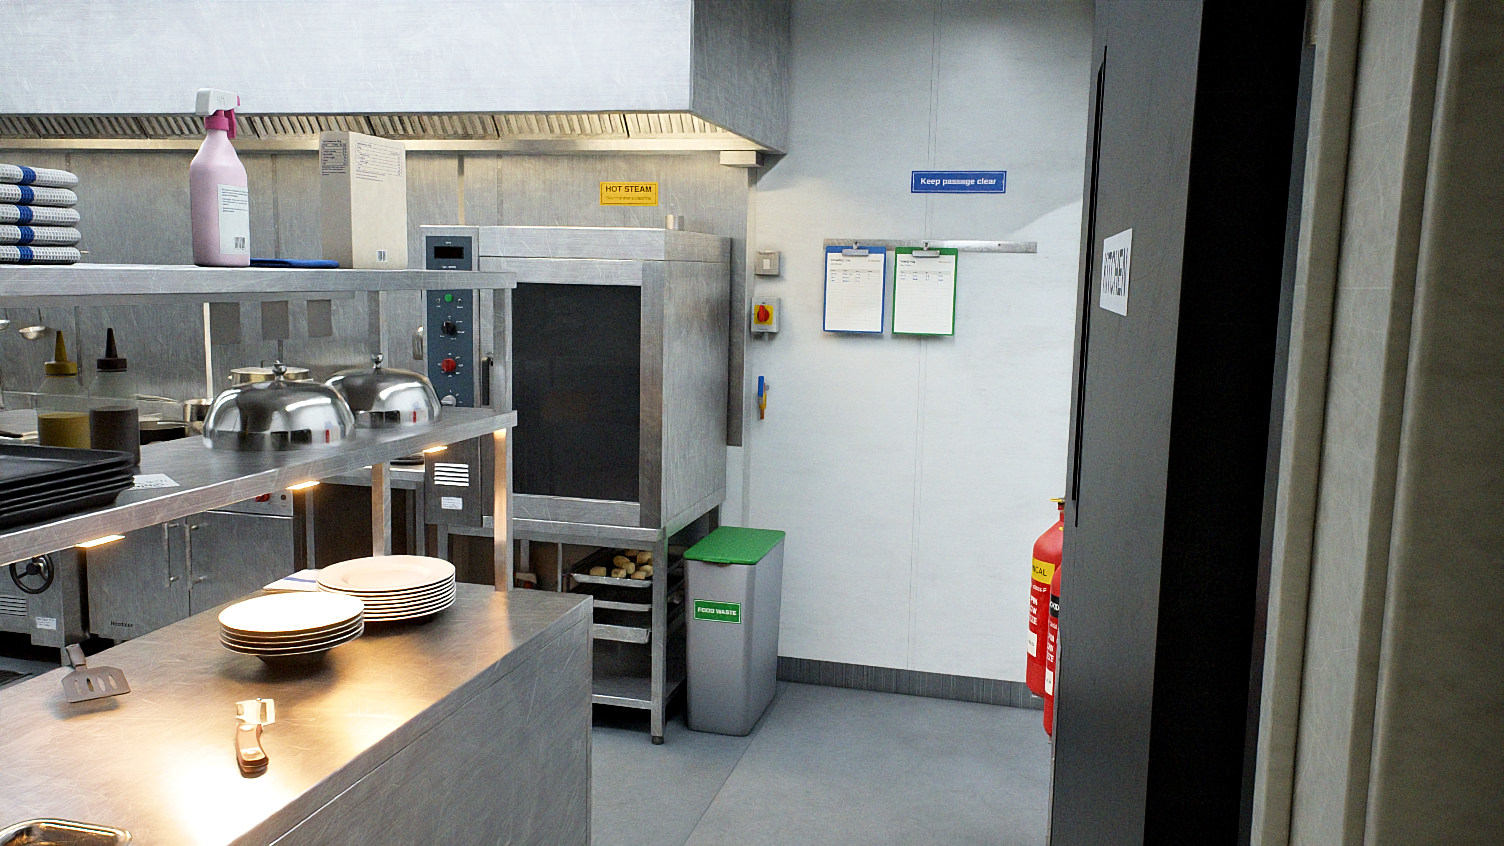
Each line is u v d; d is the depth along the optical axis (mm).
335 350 4938
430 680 2010
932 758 3914
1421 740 388
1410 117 379
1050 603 2473
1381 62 417
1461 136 364
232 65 3539
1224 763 573
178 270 1551
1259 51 531
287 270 1767
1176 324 558
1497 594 378
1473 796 387
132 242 5121
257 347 5030
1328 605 446
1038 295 4197
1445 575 381
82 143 4932
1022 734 4138
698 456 4168
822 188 4343
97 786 1591
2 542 1317
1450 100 365
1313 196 462
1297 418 471
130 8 3602
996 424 4289
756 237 4428
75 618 4424
